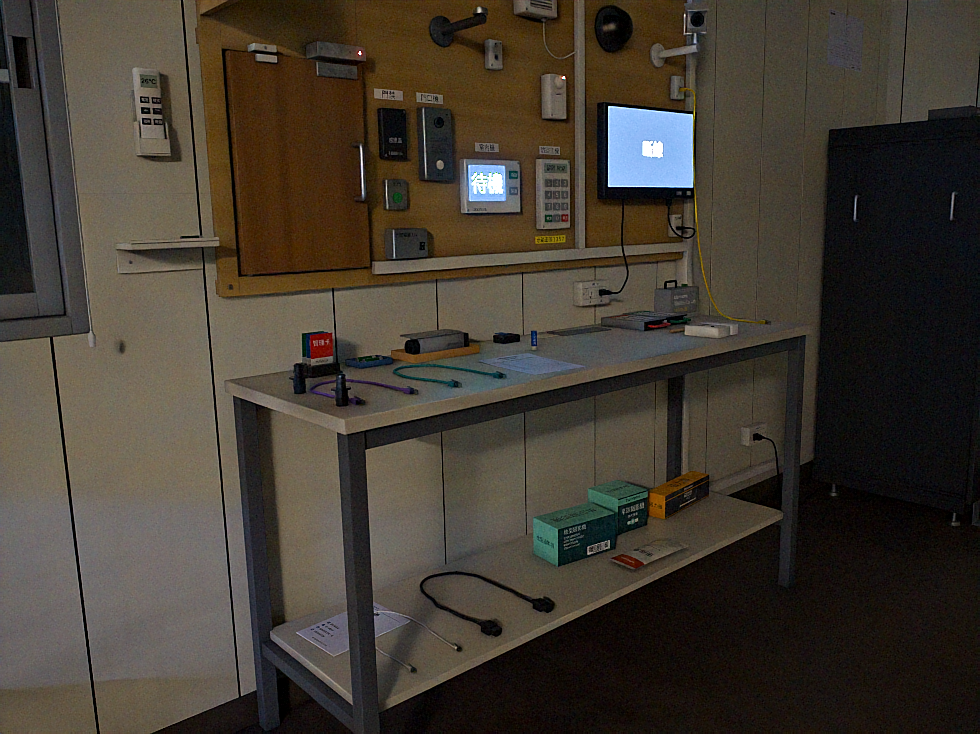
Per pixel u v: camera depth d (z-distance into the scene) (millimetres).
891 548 2827
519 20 2163
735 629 2307
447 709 1963
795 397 2446
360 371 1839
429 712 1952
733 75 2864
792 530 2521
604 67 2394
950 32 3405
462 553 2295
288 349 1871
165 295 1676
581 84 2316
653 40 2521
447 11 2010
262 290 1781
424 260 2032
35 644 1591
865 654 2161
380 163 1937
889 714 1903
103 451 1632
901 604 2428
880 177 3025
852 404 3220
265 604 1851
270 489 1883
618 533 2377
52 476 1576
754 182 3028
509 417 2352
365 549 1482
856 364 3186
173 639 1773
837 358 3241
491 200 2142
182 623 1782
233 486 1823
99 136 1559
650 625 2340
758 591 2532
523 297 2334
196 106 1671
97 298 1591
